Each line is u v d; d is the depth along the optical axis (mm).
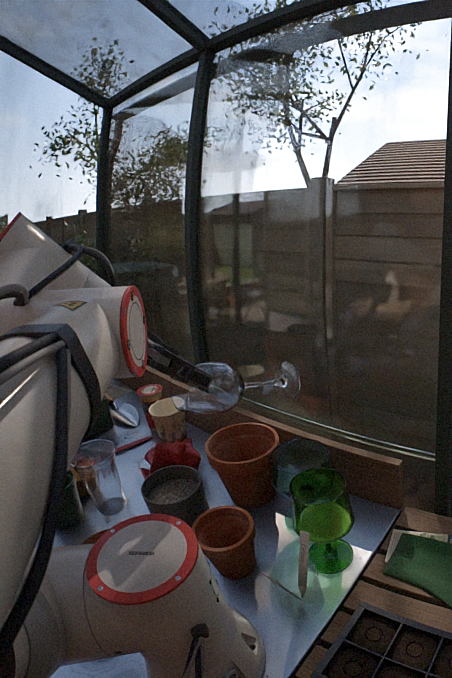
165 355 321
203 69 630
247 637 253
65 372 114
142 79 706
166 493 441
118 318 200
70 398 111
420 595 389
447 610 363
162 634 158
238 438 583
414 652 267
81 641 115
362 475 580
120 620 143
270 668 238
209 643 190
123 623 143
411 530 524
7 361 75
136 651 143
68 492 328
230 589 337
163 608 164
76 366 130
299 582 356
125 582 161
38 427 84
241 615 276
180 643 167
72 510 329
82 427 122
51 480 80
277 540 453
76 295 187
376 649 266
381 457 572
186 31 556
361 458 574
